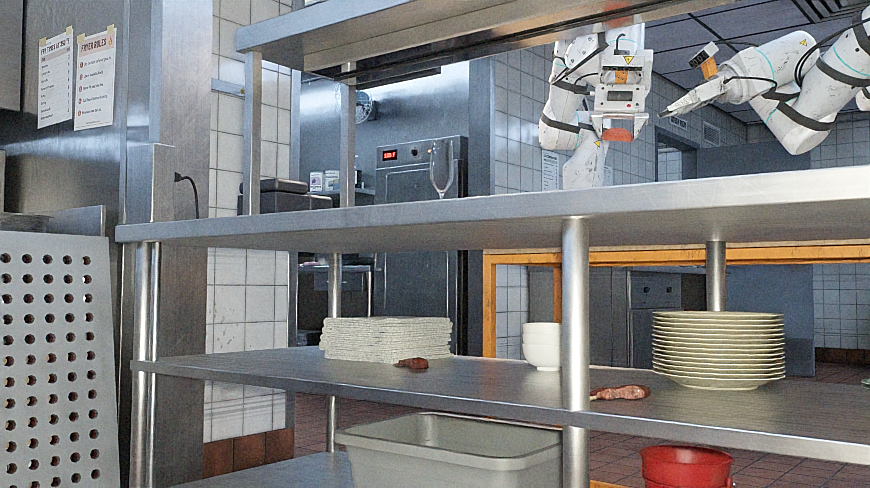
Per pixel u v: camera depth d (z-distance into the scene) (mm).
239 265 3131
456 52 1490
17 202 2568
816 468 3301
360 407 4852
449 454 1544
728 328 1338
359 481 1730
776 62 1647
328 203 2040
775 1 4992
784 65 1650
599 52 1745
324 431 4045
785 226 1265
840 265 8080
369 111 6071
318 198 2013
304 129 6812
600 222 1210
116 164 2204
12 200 2590
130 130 2167
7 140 2632
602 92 1688
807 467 3318
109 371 2080
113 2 2251
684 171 7501
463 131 5743
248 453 3134
